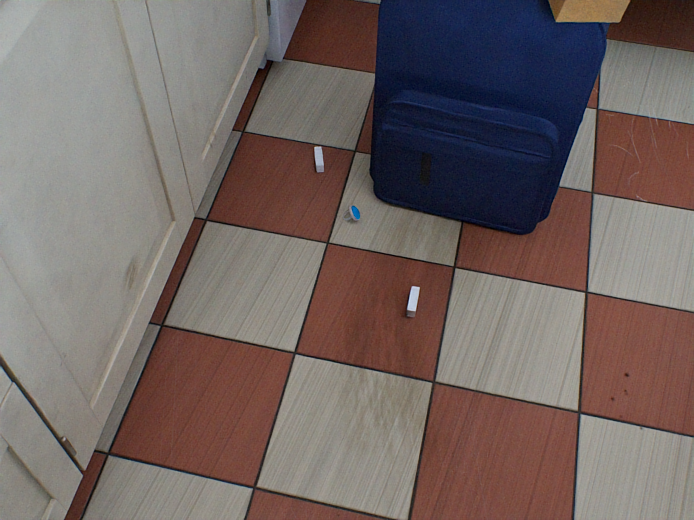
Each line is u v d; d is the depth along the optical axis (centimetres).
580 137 139.9
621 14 90.2
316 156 134.0
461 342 115.8
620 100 145.1
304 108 143.6
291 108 143.6
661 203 131.1
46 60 68.7
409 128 114.8
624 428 108.2
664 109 143.9
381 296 120.3
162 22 91.2
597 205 131.0
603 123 141.8
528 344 115.7
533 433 107.7
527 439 107.2
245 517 101.0
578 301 120.1
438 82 110.0
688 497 102.8
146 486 103.1
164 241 106.6
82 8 73.0
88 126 78.6
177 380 112.0
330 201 131.0
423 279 122.2
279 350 115.0
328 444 106.6
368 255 124.7
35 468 80.9
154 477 103.8
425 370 113.1
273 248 125.4
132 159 90.6
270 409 109.5
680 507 102.0
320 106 143.9
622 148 138.3
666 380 112.5
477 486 103.4
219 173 134.4
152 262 104.3
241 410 109.4
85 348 87.7
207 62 109.3
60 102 72.3
